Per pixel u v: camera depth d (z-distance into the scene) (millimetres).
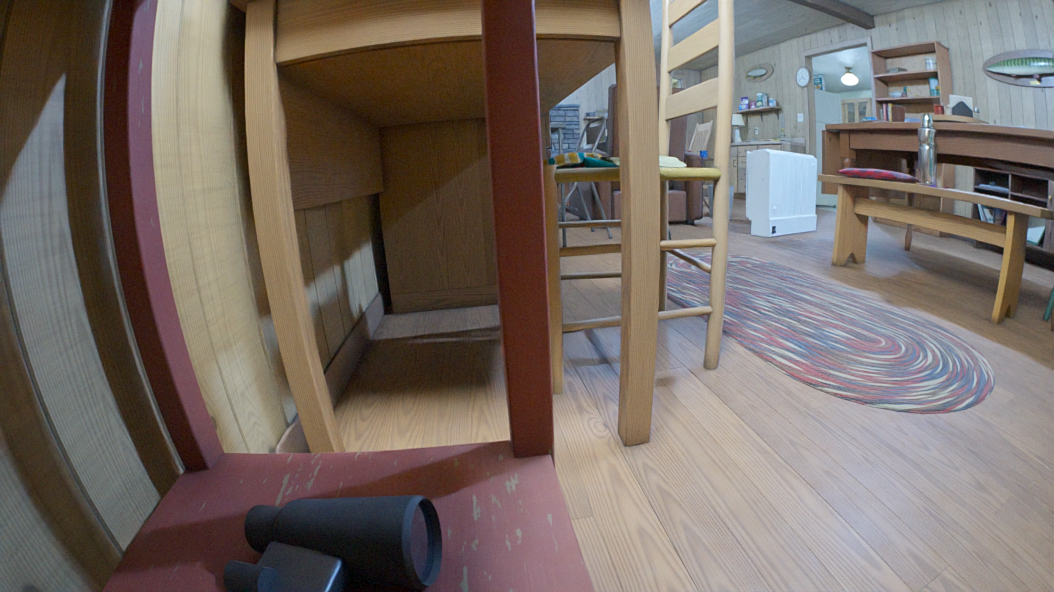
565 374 958
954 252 2138
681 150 3069
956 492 404
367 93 748
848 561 375
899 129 1482
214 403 415
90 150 216
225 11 404
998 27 1607
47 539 123
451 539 255
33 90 130
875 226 3303
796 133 4959
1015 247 860
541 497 294
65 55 155
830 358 896
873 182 1479
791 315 1198
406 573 191
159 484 282
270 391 572
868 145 1731
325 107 731
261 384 546
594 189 2603
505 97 262
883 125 1546
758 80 5473
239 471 307
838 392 748
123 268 241
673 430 717
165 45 296
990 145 995
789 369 872
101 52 200
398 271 1399
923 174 1240
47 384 166
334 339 913
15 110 117
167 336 273
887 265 1800
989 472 407
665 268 1216
